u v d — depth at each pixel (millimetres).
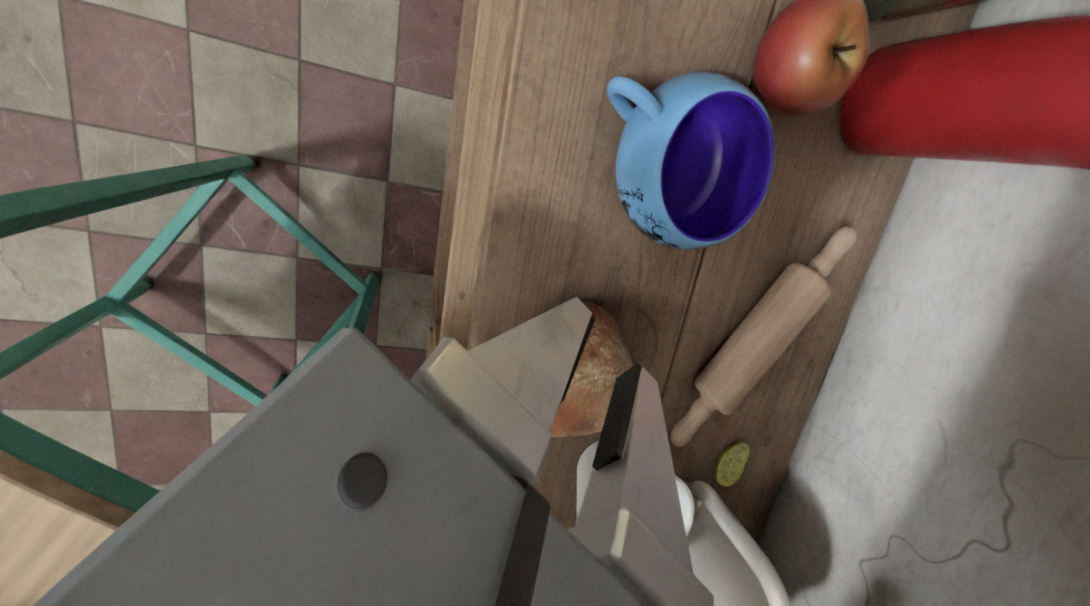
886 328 408
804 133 355
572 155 309
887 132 327
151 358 1008
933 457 365
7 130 820
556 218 321
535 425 84
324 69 917
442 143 1026
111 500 302
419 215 1065
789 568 483
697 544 381
